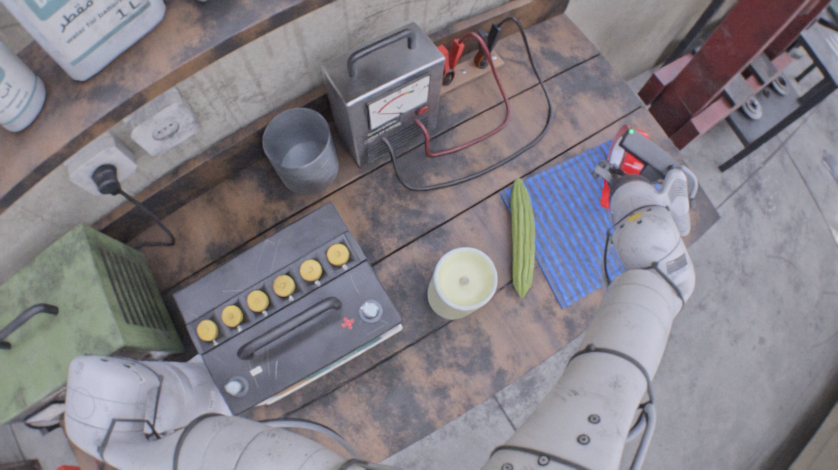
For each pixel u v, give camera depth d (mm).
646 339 318
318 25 624
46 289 518
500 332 720
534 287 738
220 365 534
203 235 757
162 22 343
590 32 1149
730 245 1636
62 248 534
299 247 574
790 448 1389
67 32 269
